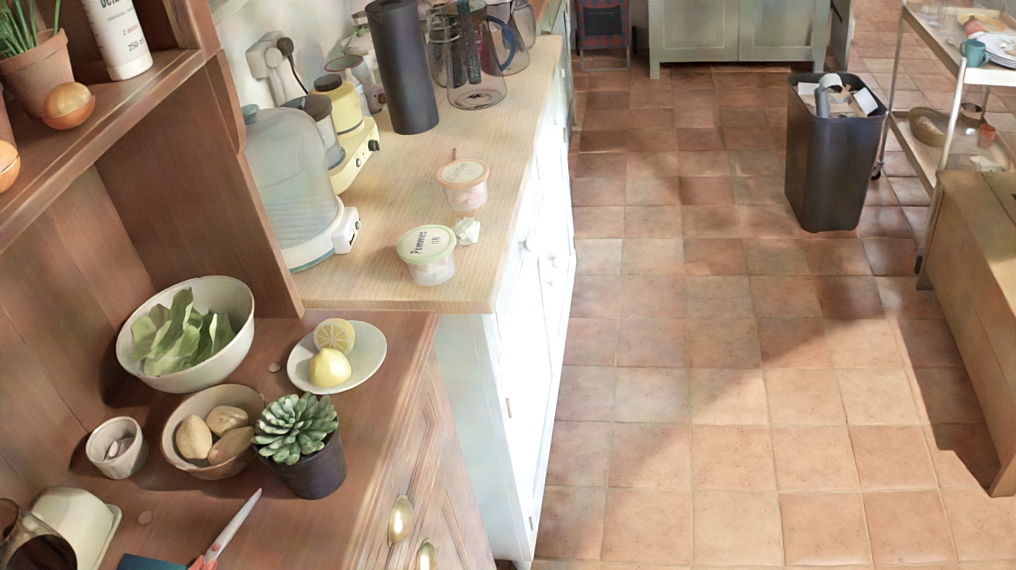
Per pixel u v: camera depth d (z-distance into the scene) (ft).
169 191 3.259
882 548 5.202
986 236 5.676
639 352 7.306
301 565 2.548
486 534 4.873
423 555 3.427
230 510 2.778
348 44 5.783
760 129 10.590
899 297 7.380
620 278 8.281
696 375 6.955
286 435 2.648
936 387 6.352
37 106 2.323
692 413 6.599
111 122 2.175
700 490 5.948
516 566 5.455
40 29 2.717
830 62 12.300
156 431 3.171
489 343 3.872
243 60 4.748
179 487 2.896
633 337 7.486
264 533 2.676
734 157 10.032
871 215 8.588
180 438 2.845
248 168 3.162
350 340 3.312
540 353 5.765
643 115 11.359
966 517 5.241
